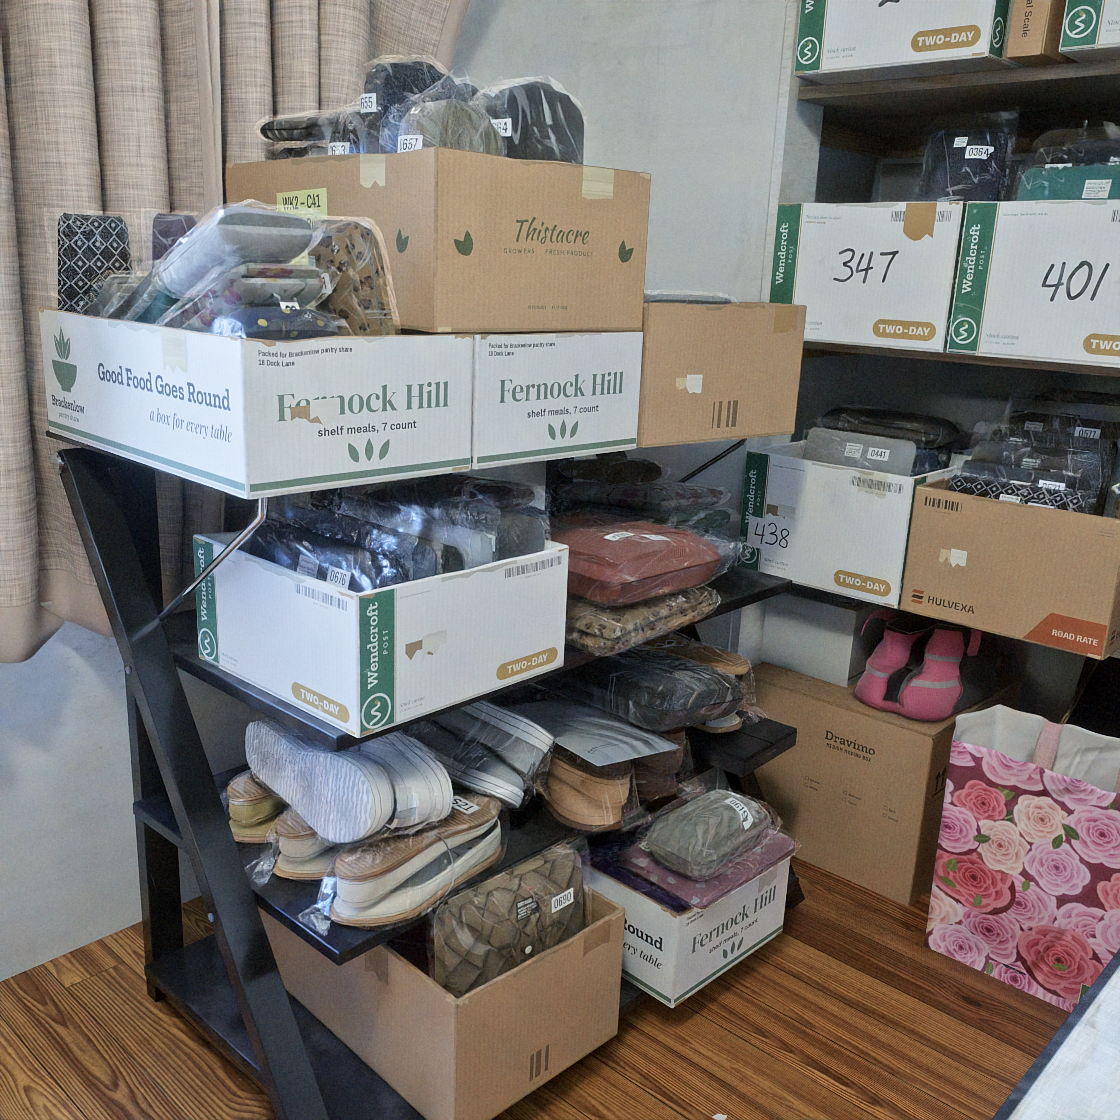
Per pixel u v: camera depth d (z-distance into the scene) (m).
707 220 1.935
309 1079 1.225
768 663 2.093
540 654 1.278
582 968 1.345
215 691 1.763
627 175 1.248
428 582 1.119
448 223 1.103
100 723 1.626
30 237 1.332
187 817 1.237
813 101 1.825
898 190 1.920
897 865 1.883
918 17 1.558
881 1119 1.406
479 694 1.214
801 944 1.764
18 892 1.588
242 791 1.350
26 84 1.277
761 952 1.739
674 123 1.947
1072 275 1.485
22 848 1.578
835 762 1.932
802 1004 1.620
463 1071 1.227
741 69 1.839
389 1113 1.286
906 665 1.900
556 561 1.264
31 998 1.564
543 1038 1.319
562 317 1.232
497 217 1.142
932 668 1.846
